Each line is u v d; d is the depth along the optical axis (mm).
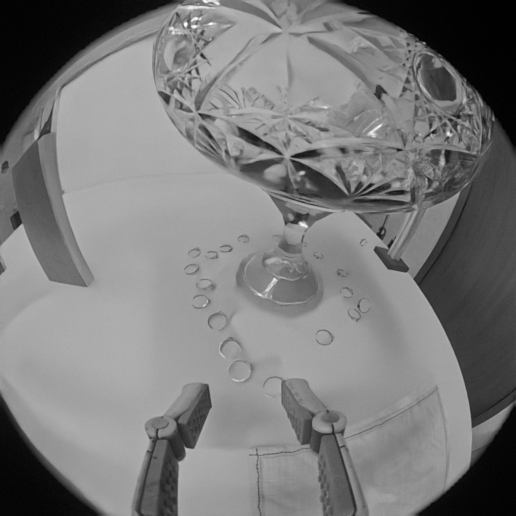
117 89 253
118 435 57
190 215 291
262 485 52
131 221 261
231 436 79
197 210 311
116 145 456
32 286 108
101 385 79
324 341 142
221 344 128
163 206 318
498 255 231
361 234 340
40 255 98
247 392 104
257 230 274
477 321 351
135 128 426
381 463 52
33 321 80
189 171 599
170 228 251
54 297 115
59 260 110
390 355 131
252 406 97
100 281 152
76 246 116
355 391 107
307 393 62
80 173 487
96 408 64
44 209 68
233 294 170
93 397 69
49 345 76
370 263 253
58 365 70
